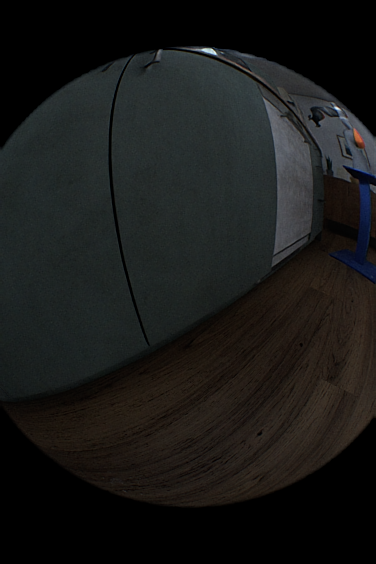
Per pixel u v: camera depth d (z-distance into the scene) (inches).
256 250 16.67
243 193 12.53
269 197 15.35
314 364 11.79
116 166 6.26
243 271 16.28
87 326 8.07
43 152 3.21
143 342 11.18
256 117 10.08
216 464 5.37
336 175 54.14
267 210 15.79
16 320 4.72
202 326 18.95
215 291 14.39
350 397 6.01
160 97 5.16
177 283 11.38
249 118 9.67
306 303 20.35
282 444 5.63
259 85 7.51
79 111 3.02
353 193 42.49
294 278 26.69
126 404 10.42
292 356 13.49
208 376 13.16
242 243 14.62
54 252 5.83
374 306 15.19
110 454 5.27
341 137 31.30
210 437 7.87
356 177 22.34
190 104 6.44
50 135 2.85
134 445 6.84
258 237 16.14
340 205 52.96
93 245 7.10
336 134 33.28
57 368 7.03
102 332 8.83
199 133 8.00
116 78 2.26
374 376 5.40
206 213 10.86
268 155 13.11
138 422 8.98
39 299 5.75
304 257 34.88
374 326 11.82
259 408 9.56
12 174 2.27
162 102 5.48
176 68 3.37
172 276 10.90
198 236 11.13
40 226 4.90
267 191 14.78
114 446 6.25
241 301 22.49
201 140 8.33
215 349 15.88
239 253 14.81
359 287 21.14
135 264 8.96
